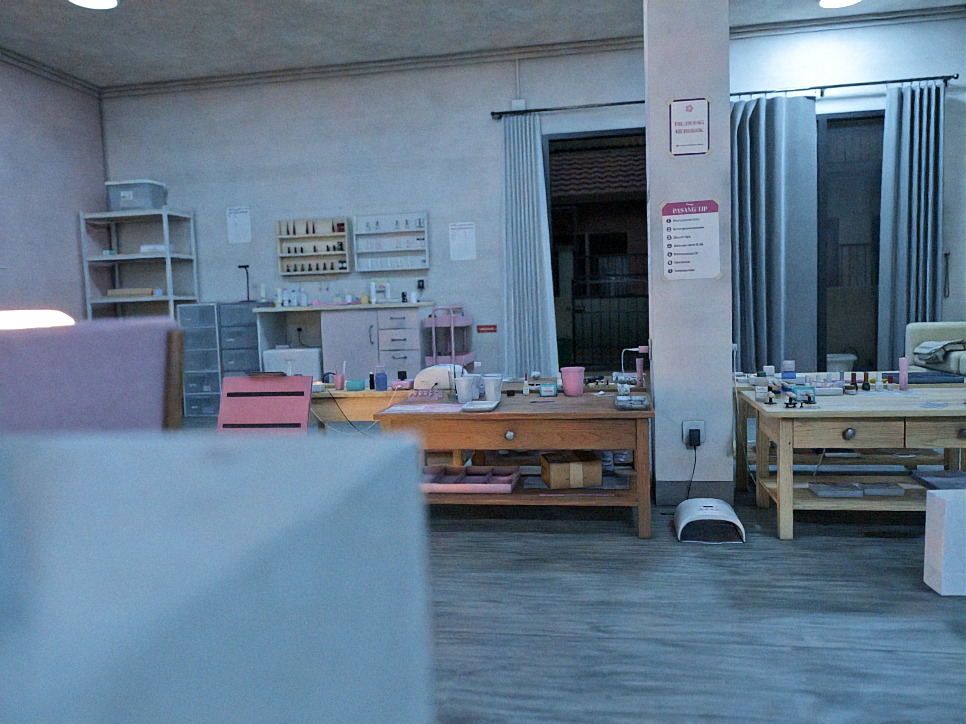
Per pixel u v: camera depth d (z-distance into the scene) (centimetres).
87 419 93.2
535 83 565.0
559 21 510.2
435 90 578.6
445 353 583.6
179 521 30.9
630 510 291.3
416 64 577.4
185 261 627.5
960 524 199.1
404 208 590.9
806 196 533.7
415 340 549.9
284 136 603.0
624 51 551.9
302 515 31.2
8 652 19.4
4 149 527.9
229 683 25.0
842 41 525.8
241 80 603.1
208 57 557.1
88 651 19.3
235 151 611.3
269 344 588.5
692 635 183.1
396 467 44.4
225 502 33.7
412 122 583.9
